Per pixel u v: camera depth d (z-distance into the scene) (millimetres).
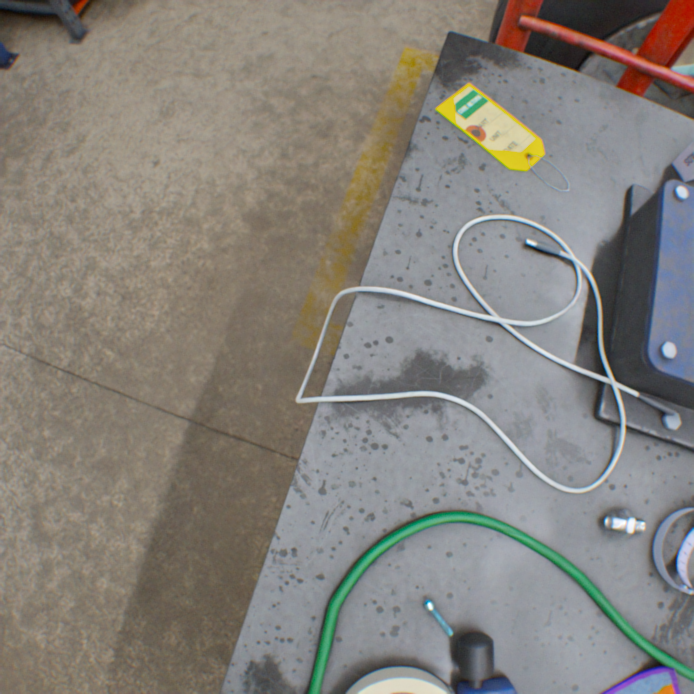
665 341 355
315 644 375
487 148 483
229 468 1284
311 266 1417
